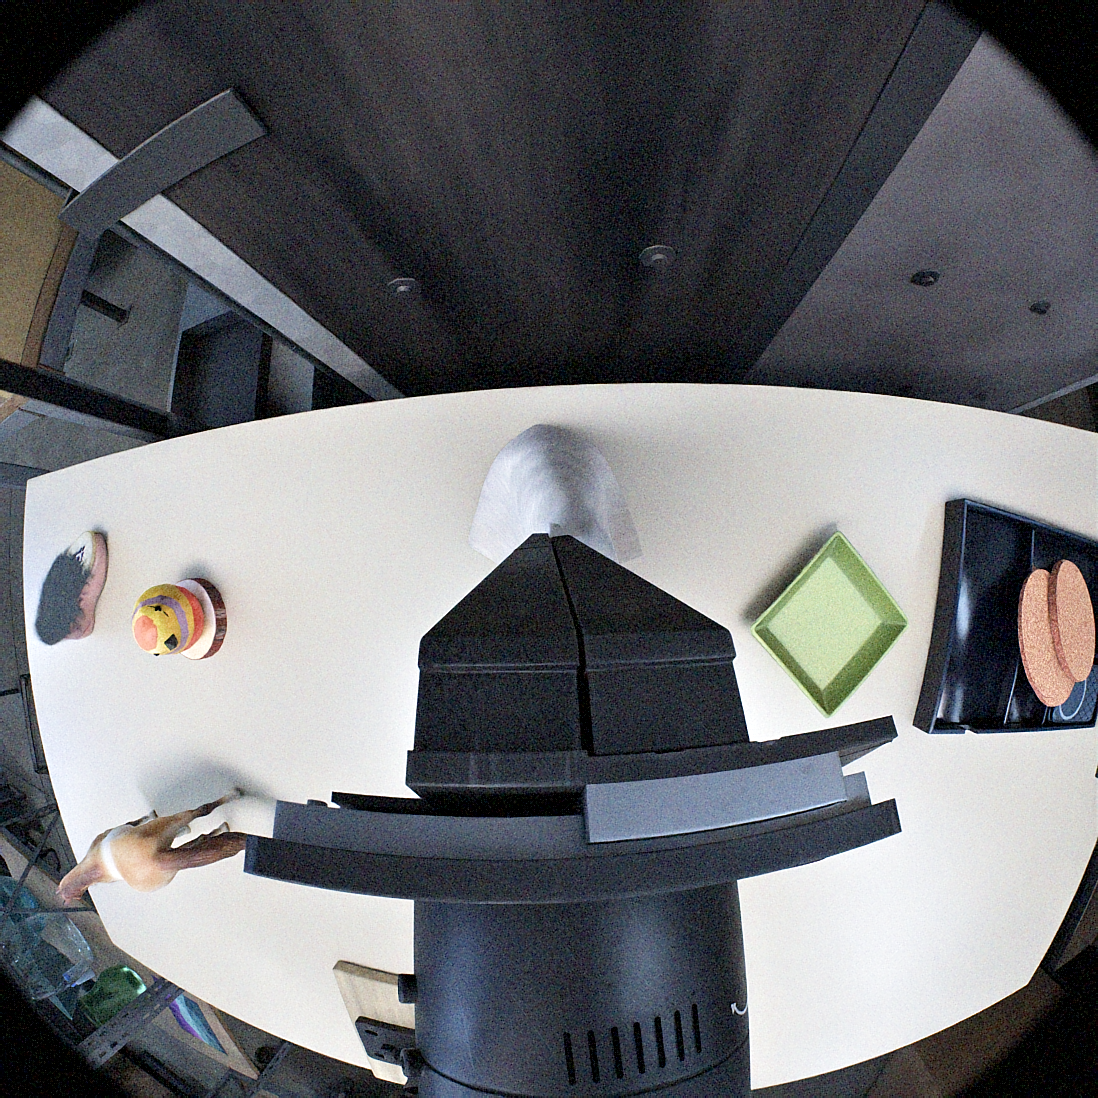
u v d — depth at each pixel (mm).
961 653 260
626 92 181
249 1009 333
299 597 324
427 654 74
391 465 318
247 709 329
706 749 64
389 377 573
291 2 92
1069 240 182
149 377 1227
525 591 99
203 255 259
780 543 289
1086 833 229
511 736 68
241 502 333
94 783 358
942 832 263
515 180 257
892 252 298
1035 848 243
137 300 1261
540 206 287
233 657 331
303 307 376
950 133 147
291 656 324
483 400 312
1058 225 173
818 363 571
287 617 325
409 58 147
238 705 330
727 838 60
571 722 70
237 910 331
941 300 355
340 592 321
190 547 339
